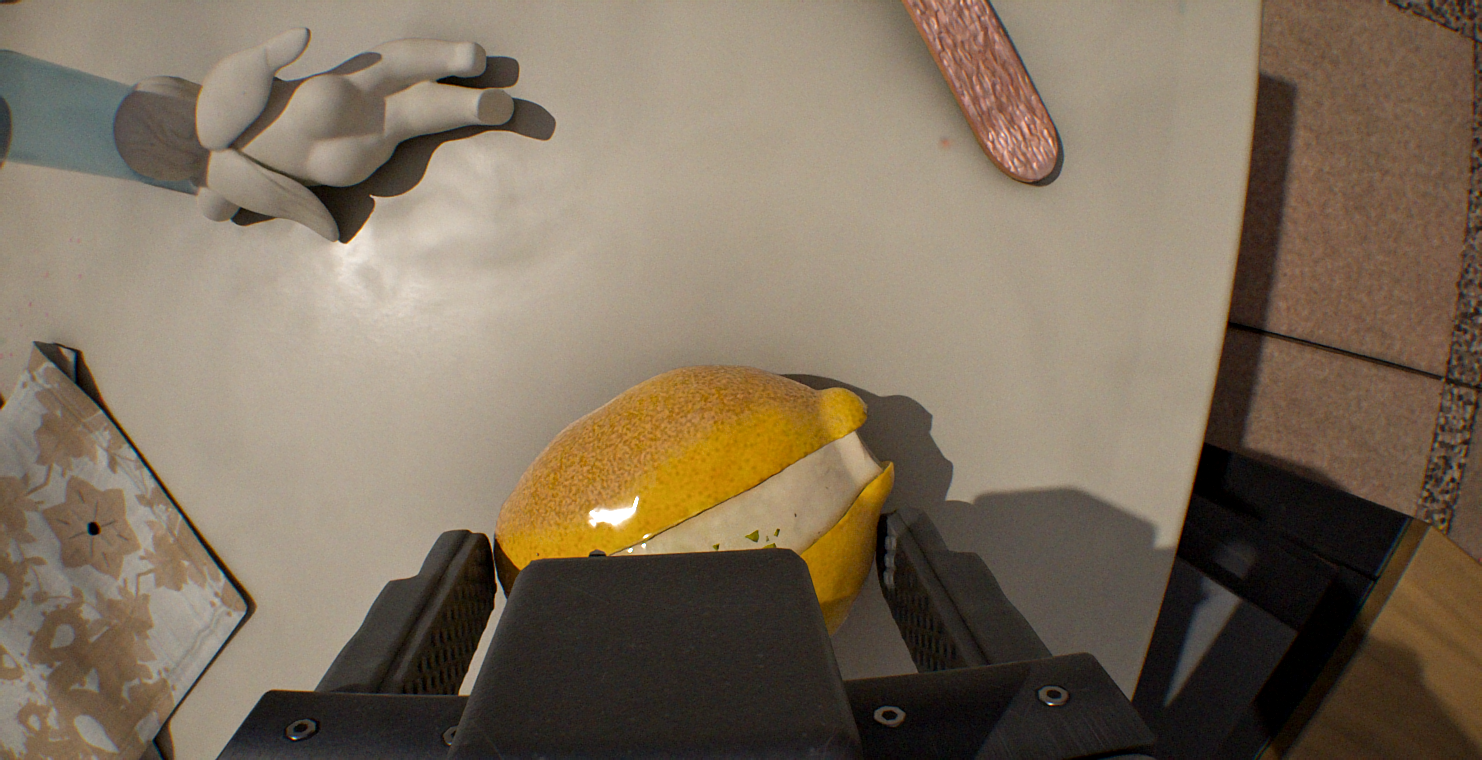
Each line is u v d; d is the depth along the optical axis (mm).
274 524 226
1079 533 199
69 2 222
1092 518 198
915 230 197
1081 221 192
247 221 219
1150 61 186
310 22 211
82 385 232
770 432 160
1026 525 201
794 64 197
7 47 227
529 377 212
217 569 228
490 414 214
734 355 205
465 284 212
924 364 200
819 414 168
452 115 198
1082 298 194
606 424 166
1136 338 193
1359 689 278
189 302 224
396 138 200
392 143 201
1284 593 771
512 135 207
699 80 200
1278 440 900
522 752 55
